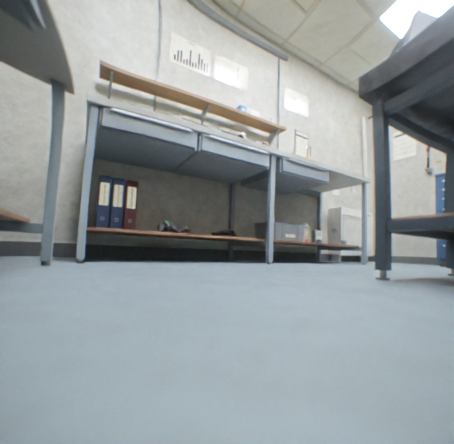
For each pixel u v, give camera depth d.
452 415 0.181
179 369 0.210
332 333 0.321
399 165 3.537
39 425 0.151
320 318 0.395
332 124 3.442
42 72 1.071
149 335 0.289
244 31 2.679
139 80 1.941
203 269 1.235
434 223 0.865
